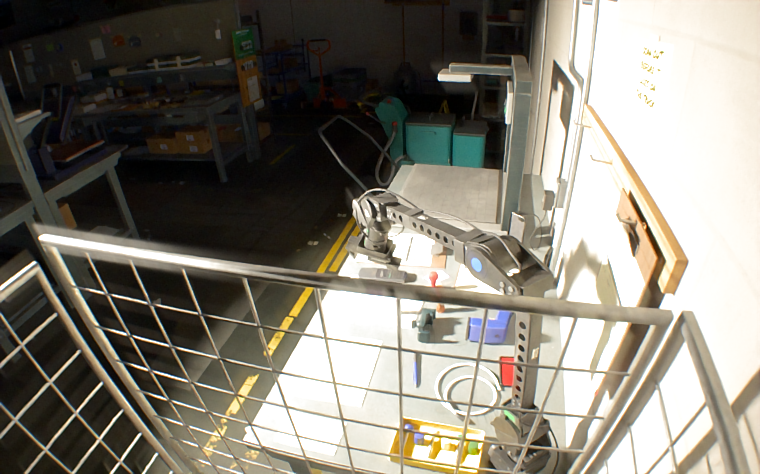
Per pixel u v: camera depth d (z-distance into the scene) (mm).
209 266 392
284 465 1786
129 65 4717
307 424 1024
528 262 734
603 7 968
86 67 4865
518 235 1648
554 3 1973
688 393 426
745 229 359
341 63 7648
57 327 2575
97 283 3013
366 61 7523
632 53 752
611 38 904
